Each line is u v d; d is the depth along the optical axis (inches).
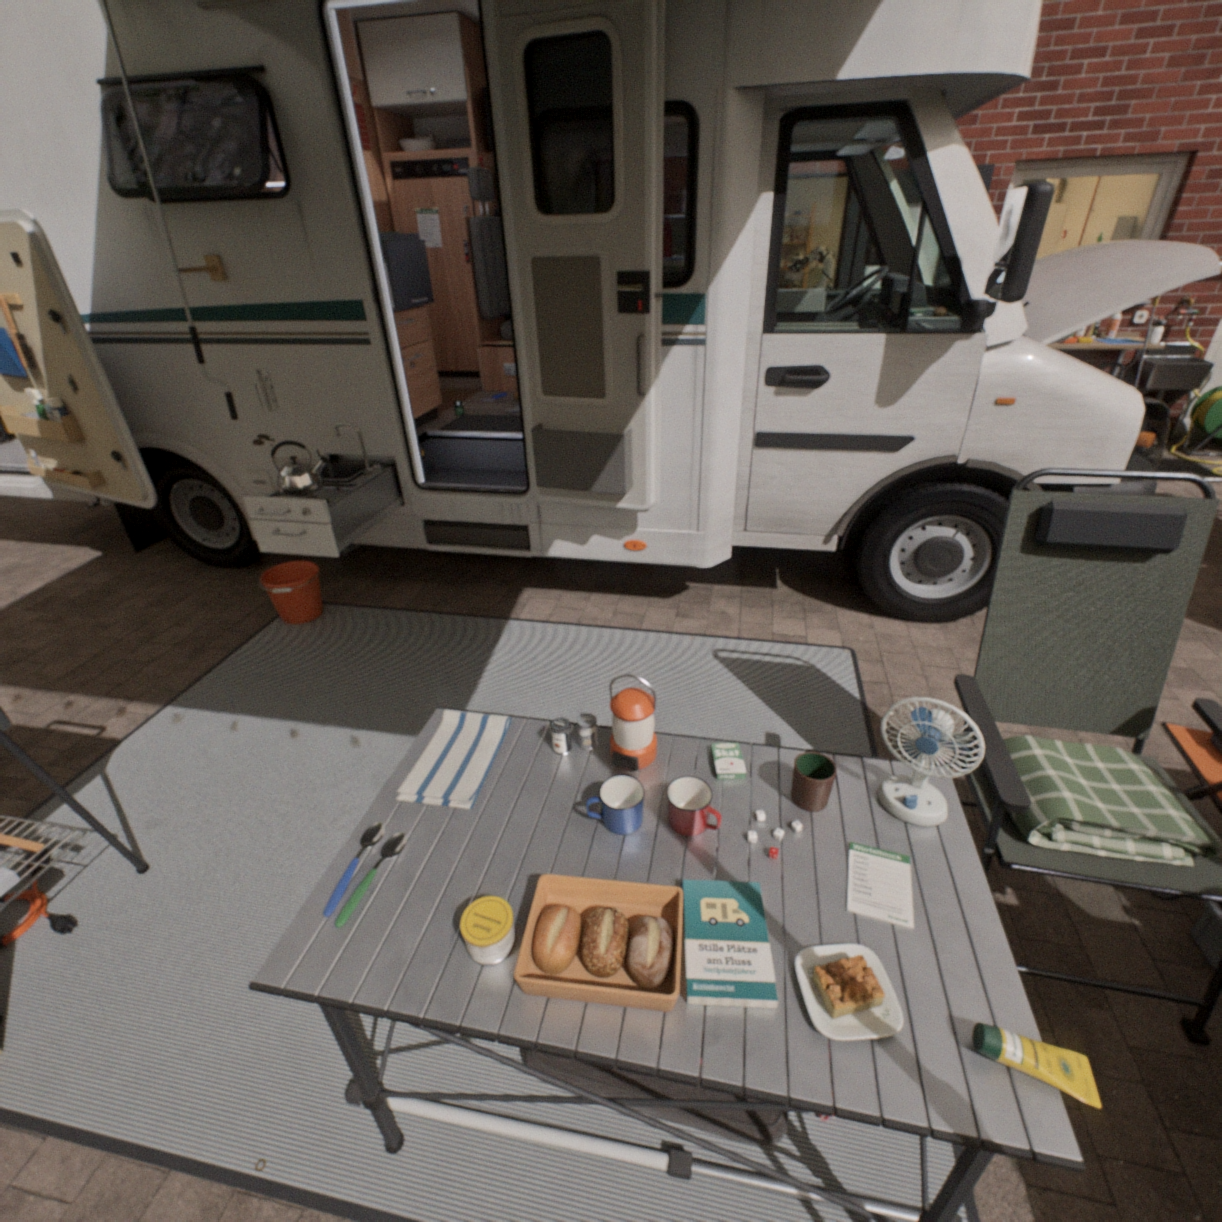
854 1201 50.78
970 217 93.71
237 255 109.54
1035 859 57.76
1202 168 183.81
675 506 116.71
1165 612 65.62
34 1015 65.80
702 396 105.90
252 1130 56.74
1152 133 182.17
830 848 47.45
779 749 56.58
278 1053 62.00
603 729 59.45
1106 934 70.08
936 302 151.36
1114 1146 54.26
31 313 111.11
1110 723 69.70
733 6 80.97
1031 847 59.03
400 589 142.95
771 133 93.39
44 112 104.15
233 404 111.67
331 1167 54.32
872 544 118.45
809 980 38.91
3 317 115.64
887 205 151.55
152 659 121.53
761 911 42.32
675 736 58.37
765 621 127.12
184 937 72.60
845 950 40.26
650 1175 53.24
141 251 112.58
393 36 143.24
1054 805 58.16
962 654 115.65
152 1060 61.82
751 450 113.88
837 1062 35.40
